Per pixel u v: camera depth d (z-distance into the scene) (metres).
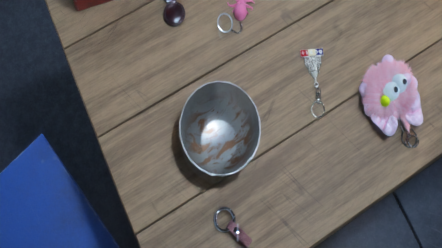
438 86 1.138
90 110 1.072
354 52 1.147
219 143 1.067
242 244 1.011
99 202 1.754
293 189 1.054
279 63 1.128
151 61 1.110
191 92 1.097
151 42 1.123
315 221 1.039
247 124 1.062
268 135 1.082
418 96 1.100
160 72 1.105
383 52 1.152
